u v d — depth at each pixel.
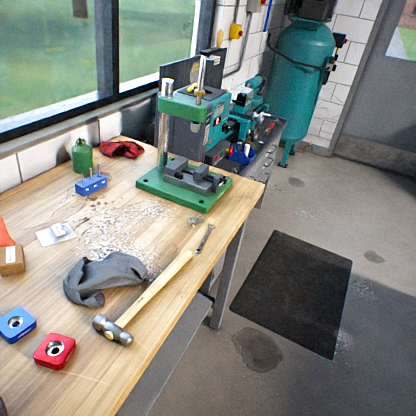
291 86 3.120
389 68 3.381
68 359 0.669
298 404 1.560
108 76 1.495
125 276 0.823
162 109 1.118
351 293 2.188
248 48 2.823
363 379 1.707
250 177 1.869
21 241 0.917
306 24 2.888
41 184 1.147
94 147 1.452
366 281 2.300
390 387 1.691
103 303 0.788
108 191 1.168
